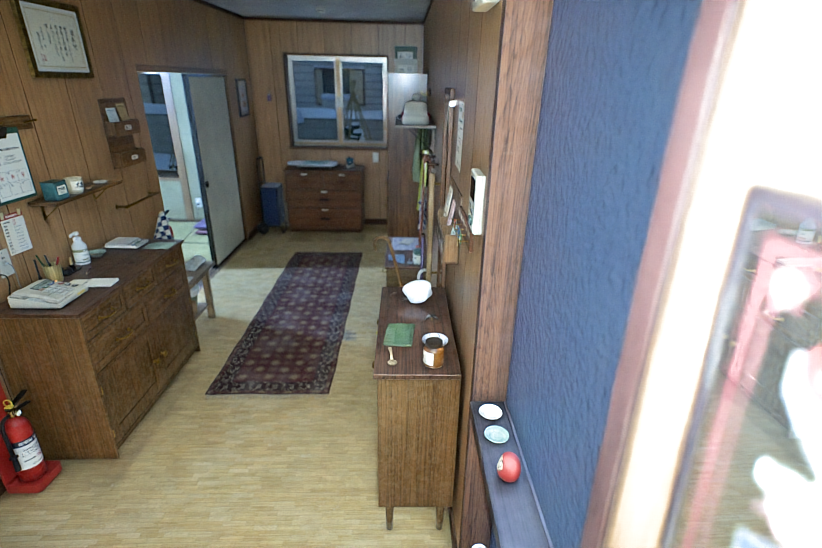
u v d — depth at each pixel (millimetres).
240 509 2184
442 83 2892
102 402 2325
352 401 2916
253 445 2557
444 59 2773
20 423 2183
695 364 393
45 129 2502
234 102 5243
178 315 3102
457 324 2006
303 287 4472
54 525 2106
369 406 2874
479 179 1361
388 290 2425
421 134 4182
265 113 5932
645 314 455
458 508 1922
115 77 3095
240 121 5437
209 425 2698
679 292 416
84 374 2260
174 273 3028
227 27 5038
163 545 2018
